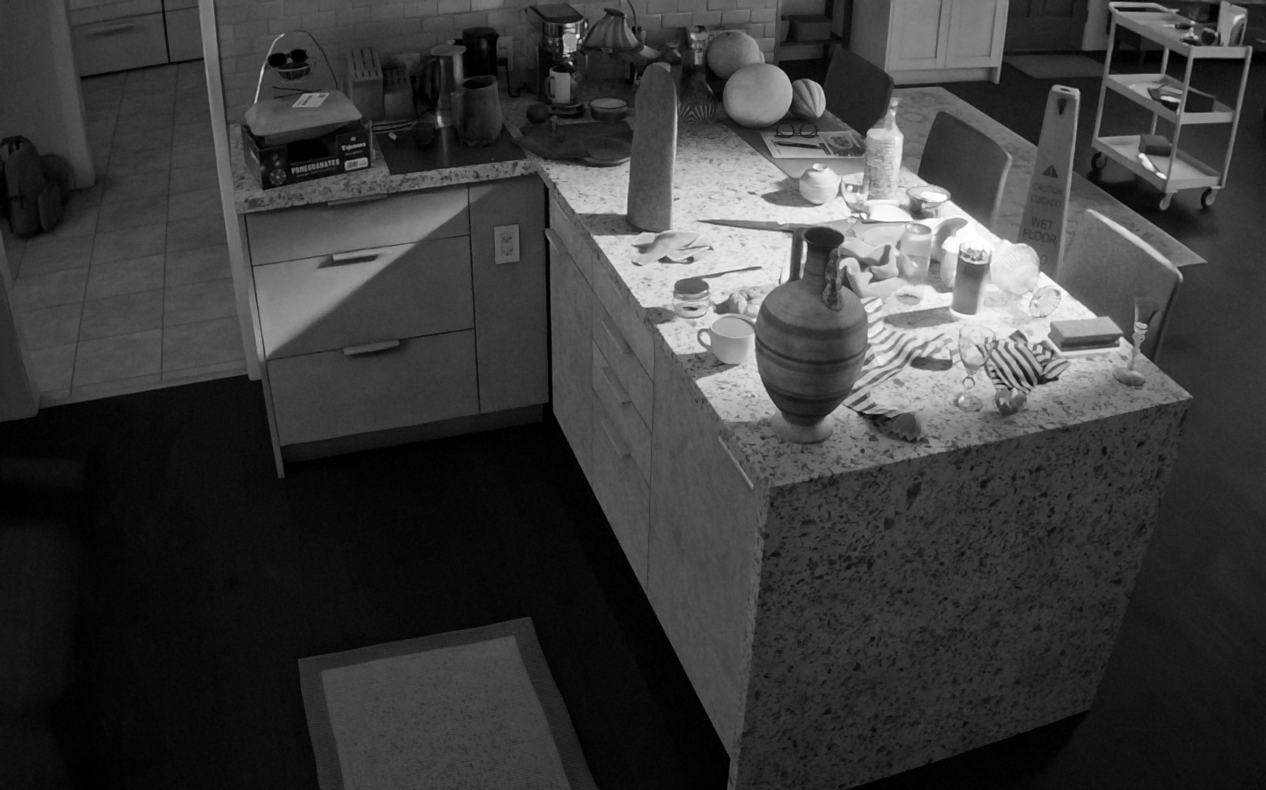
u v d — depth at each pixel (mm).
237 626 3007
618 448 2947
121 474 3543
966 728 2636
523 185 3313
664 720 2785
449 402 3603
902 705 2500
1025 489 2262
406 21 3552
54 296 4528
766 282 2668
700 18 3850
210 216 5158
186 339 4242
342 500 3469
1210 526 3397
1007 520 2292
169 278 4652
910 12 6551
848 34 6864
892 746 2572
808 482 2061
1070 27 7679
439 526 3380
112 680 2814
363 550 3283
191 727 2704
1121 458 2316
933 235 2757
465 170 3204
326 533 3340
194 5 7029
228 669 2875
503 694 2840
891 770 2624
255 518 3386
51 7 4972
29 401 3764
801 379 2030
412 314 3411
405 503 3465
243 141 3208
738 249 2806
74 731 2660
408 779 2606
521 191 3321
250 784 2571
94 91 6781
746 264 2741
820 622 2264
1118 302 2781
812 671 2336
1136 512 2429
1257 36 7710
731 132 3467
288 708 2776
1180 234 5207
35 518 3342
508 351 3577
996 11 6707
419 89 3468
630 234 2864
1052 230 4154
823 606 2243
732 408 2240
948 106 6538
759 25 3927
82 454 3625
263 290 3223
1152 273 2662
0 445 3653
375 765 2636
